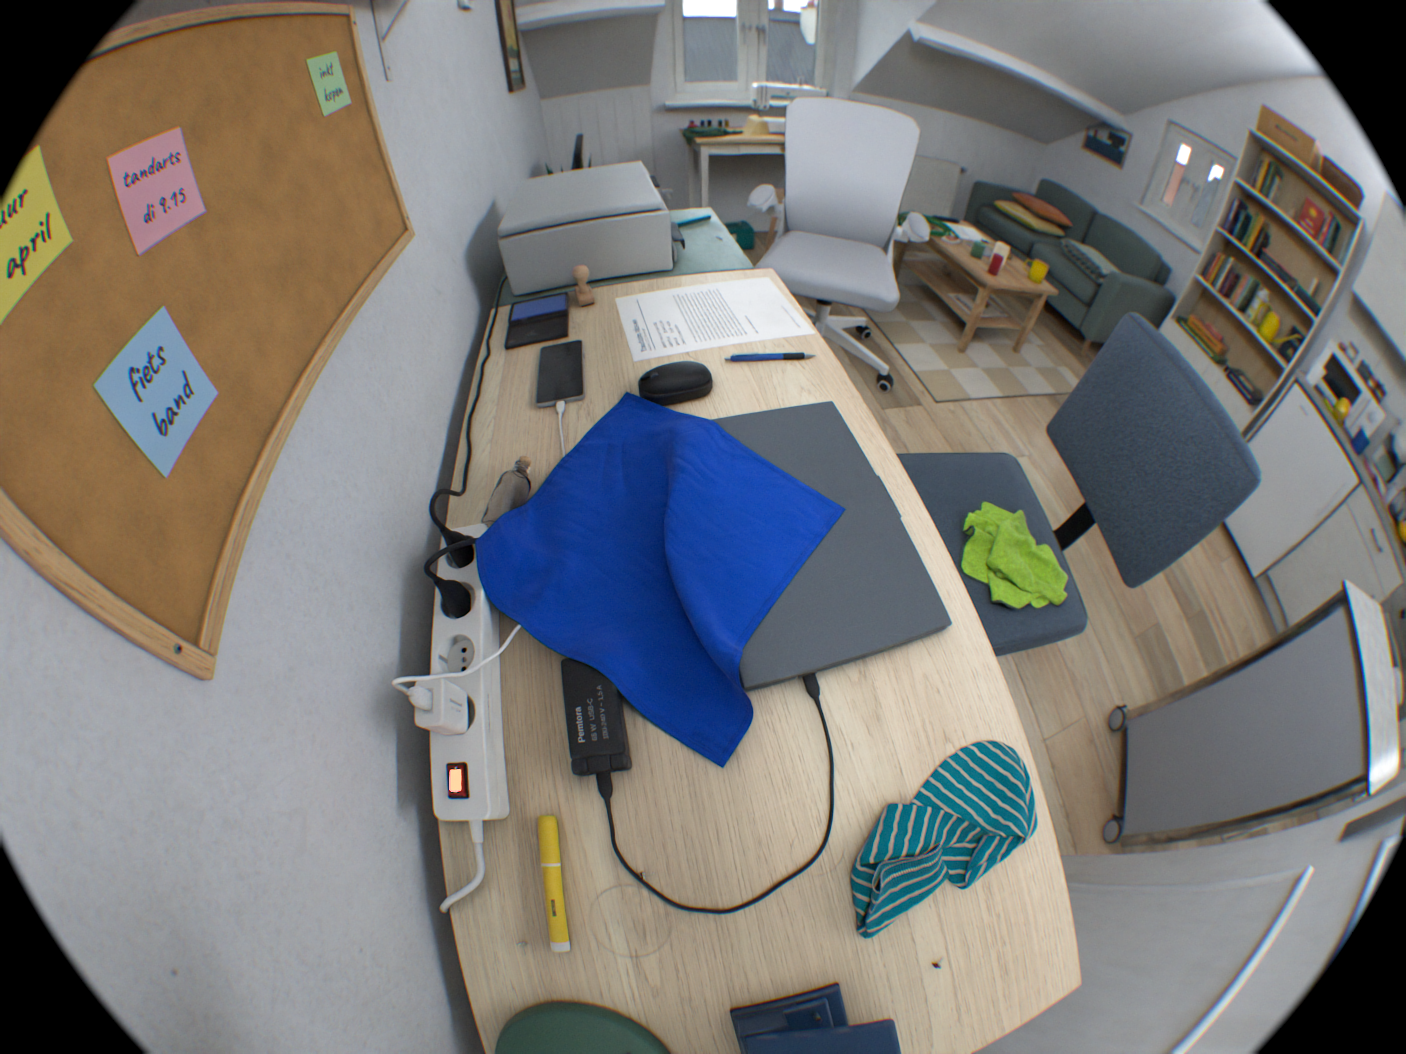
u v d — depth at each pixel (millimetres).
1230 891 169
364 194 340
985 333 2012
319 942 144
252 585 214
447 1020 203
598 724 350
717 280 797
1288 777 254
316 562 292
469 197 731
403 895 257
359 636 333
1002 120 1884
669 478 519
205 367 166
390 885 248
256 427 221
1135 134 1281
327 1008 108
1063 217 1935
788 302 749
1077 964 196
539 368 641
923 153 2227
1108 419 612
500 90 914
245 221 176
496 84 865
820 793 338
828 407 562
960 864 287
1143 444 537
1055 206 2044
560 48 1291
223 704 162
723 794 341
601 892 292
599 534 485
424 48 403
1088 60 934
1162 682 984
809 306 2080
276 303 233
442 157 571
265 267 212
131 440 109
